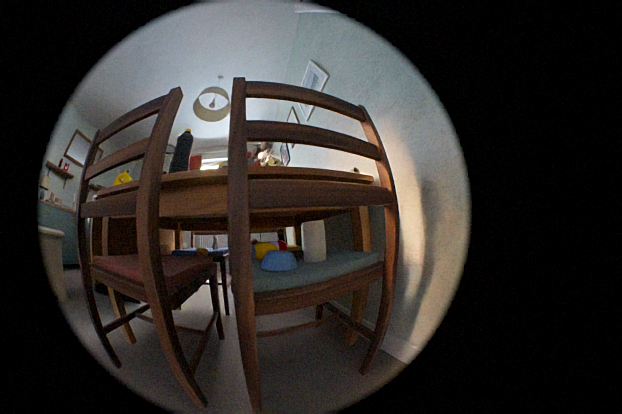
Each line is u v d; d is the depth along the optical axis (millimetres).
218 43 564
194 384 105
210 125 1906
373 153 222
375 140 227
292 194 196
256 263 400
